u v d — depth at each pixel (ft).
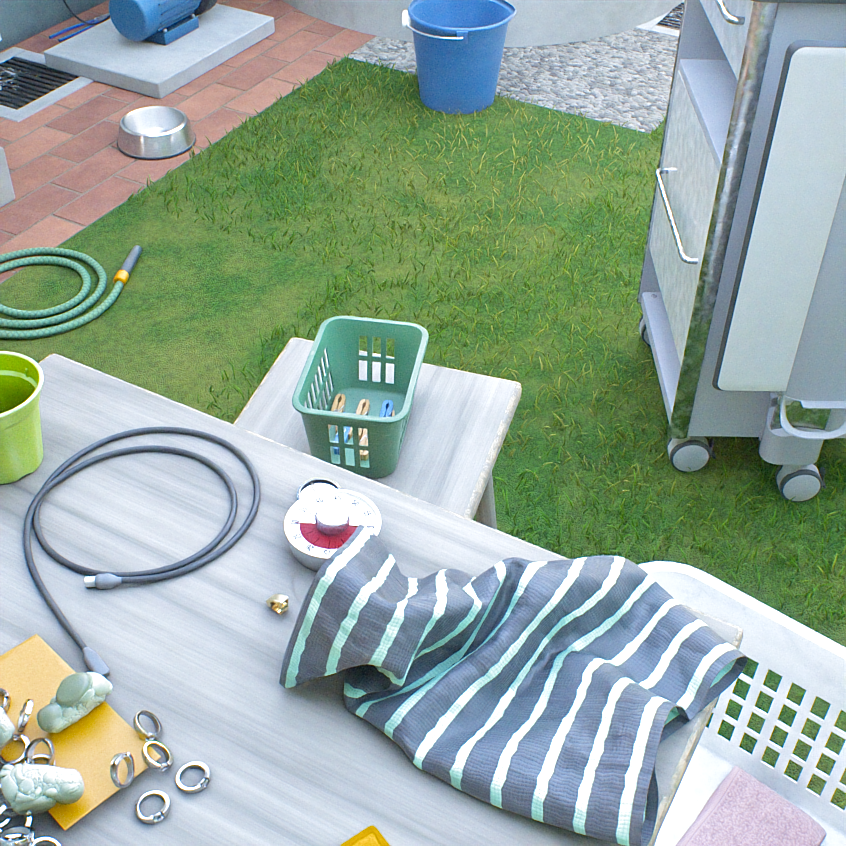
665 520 6.652
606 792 2.420
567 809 2.435
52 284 8.341
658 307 7.610
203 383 7.516
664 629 2.847
